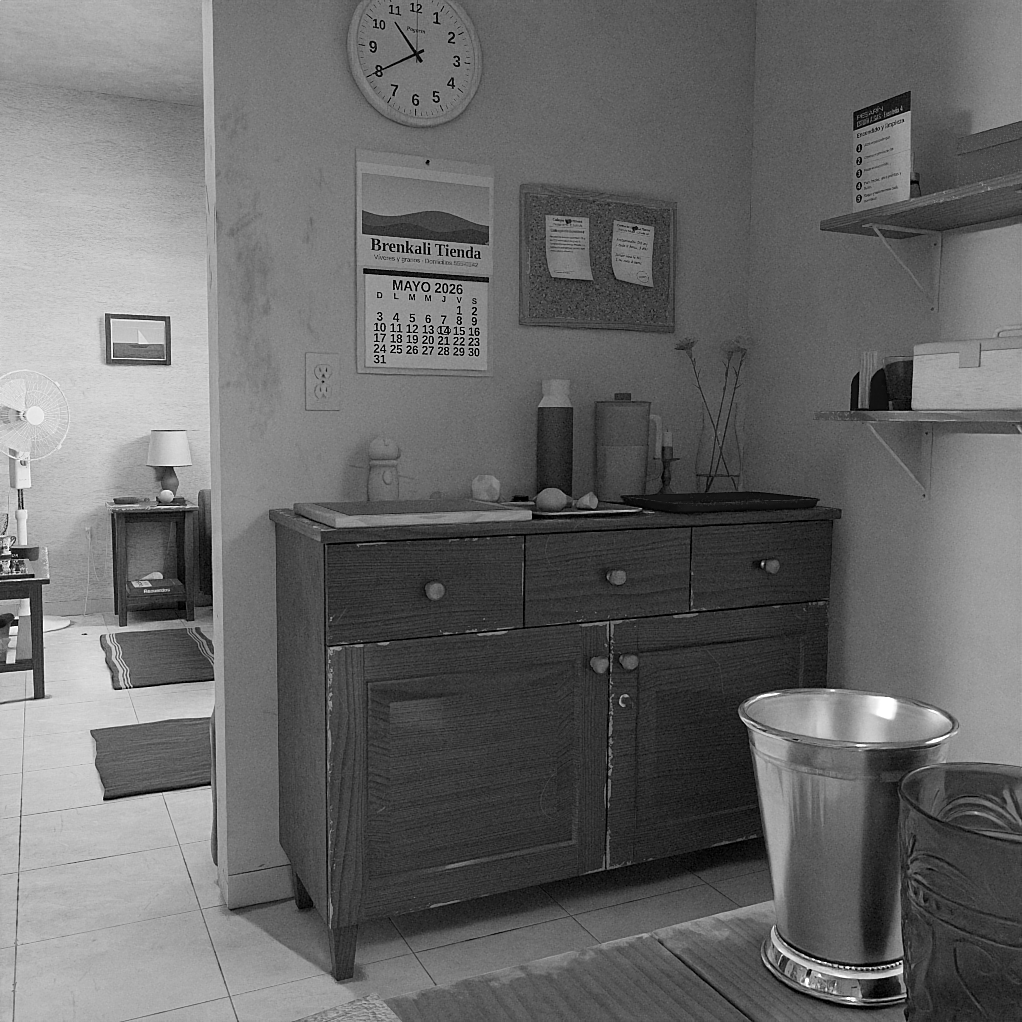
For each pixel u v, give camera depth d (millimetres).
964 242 1853
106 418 4872
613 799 1901
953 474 1891
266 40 1886
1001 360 1561
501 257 2130
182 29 3951
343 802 1668
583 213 2192
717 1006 400
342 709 1653
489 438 2153
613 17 2197
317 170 1947
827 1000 400
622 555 1864
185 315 4990
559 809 1855
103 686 3606
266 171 1906
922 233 1903
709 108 2324
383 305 2014
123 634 4409
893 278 2008
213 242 1908
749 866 2201
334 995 1699
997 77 1780
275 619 1986
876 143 1830
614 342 2267
